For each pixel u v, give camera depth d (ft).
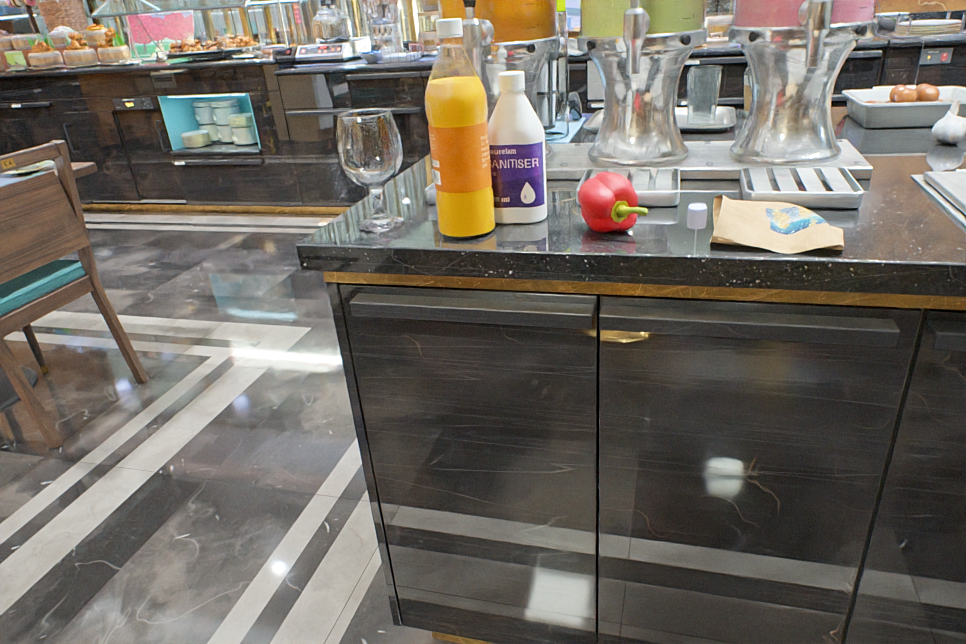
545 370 3.095
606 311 2.810
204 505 5.937
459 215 2.880
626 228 2.843
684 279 2.637
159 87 13.378
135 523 5.787
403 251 2.908
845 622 3.400
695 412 2.991
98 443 6.924
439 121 2.722
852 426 2.825
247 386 7.764
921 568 3.056
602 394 3.074
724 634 3.561
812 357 2.732
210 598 4.989
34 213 6.600
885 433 2.801
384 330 3.230
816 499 3.034
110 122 14.056
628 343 2.921
